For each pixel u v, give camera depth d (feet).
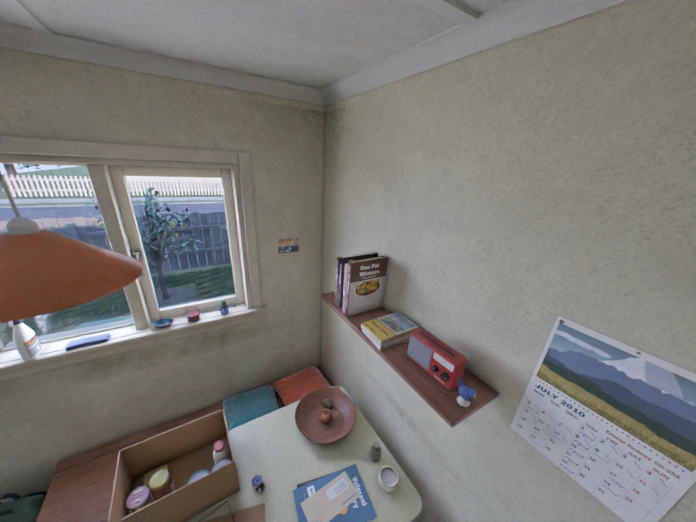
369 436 4.423
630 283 1.776
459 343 3.084
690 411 1.630
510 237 2.403
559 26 1.887
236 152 4.382
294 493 3.590
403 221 3.581
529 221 2.248
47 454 4.585
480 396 2.674
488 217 2.552
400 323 3.595
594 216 1.882
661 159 1.580
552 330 2.219
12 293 1.382
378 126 3.722
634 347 1.807
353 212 4.637
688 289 1.568
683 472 1.695
